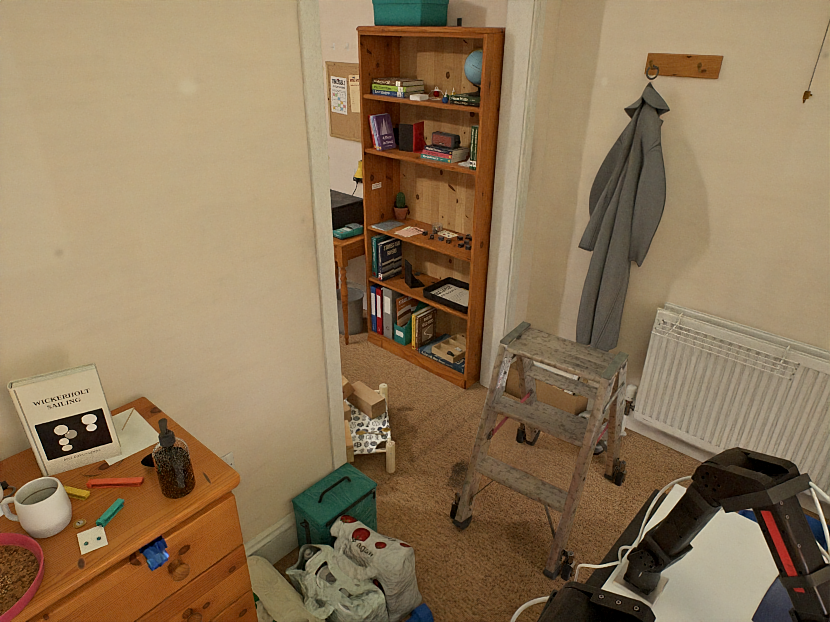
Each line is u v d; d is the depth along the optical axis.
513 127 2.535
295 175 1.692
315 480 2.218
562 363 2.035
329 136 3.730
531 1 2.287
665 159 2.352
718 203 2.272
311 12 1.541
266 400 1.893
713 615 1.101
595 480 2.564
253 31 1.455
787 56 1.965
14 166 1.168
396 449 2.740
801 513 0.847
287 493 2.120
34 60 1.136
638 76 2.315
